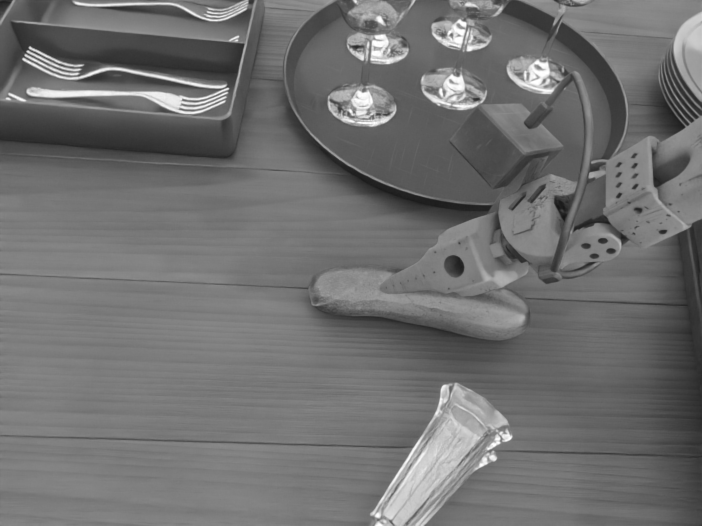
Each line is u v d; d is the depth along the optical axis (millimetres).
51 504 401
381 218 563
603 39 756
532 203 398
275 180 579
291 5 743
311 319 496
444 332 499
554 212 387
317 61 678
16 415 432
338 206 567
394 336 493
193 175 574
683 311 531
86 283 498
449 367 481
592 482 438
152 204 550
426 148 614
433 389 469
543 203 390
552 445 452
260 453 431
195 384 456
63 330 472
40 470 412
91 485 409
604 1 806
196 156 588
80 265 507
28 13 649
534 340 502
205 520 403
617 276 547
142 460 421
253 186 572
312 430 443
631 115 677
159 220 540
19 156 570
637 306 530
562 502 428
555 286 535
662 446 458
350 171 583
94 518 398
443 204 562
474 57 706
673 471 448
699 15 706
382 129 624
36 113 548
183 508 406
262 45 694
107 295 493
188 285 505
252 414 446
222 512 406
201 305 495
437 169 598
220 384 458
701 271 498
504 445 449
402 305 474
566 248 367
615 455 451
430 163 602
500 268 407
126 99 619
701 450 459
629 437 460
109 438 429
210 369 464
